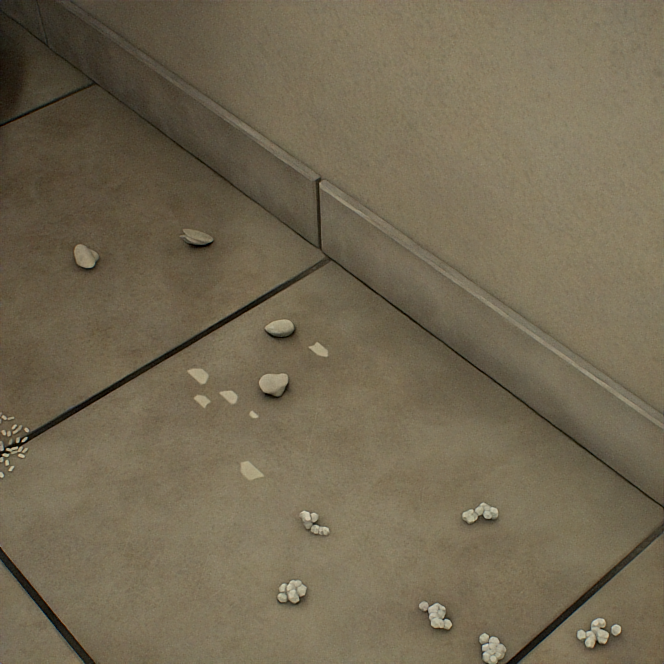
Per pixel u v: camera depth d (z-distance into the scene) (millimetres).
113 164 940
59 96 1009
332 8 703
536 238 667
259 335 804
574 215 631
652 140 559
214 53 843
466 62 634
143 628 644
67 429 745
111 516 697
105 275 847
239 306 824
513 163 648
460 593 659
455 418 750
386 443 736
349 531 689
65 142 961
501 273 711
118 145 958
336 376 777
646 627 644
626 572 669
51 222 890
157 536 687
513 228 679
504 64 612
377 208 782
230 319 818
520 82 609
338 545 682
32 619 649
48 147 957
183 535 688
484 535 687
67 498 707
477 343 761
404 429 744
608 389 678
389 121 719
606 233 619
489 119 644
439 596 658
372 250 802
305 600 656
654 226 588
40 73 1034
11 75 1032
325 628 644
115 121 982
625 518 695
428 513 698
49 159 945
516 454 729
